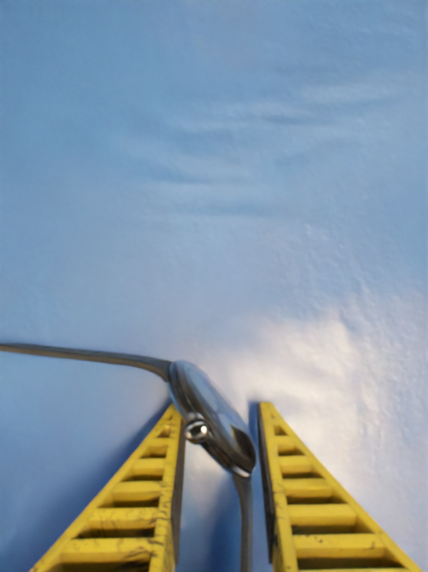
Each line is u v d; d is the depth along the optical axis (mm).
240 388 184
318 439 181
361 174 205
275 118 210
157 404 182
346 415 183
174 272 194
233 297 192
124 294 191
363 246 198
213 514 174
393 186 204
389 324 191
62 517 173
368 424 182
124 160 204
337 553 112
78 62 214
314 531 122
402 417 183
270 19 221
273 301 192
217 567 170
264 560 171
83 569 113
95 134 207
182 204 200
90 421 180
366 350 188
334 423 182
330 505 122
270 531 125
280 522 117
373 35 221
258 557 171
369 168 206
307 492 129
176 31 219
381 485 177
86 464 177
